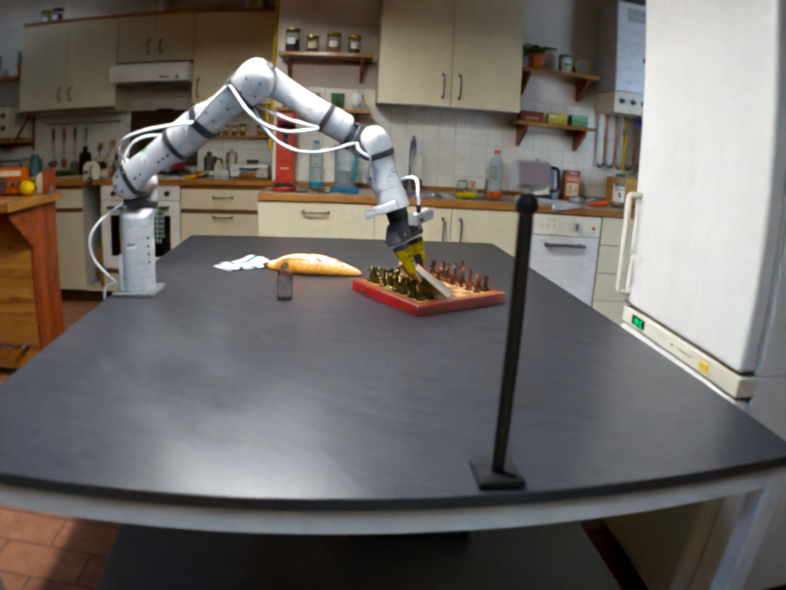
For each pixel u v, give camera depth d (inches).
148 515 25.63
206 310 53.85
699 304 49.77
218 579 46.14
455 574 49.29
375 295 60.81
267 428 32.31
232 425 32.28
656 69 56.86
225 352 43.55
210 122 50.82
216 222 153.71
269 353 44.01
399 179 55.11
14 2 152.36
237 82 48.78
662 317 56.57
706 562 48.13
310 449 30.36
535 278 75.11
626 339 51.38
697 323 49.97
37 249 97.05
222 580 46.08
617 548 65.51
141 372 38.42
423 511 27.10
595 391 39.52
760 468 29.05
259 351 44.28
